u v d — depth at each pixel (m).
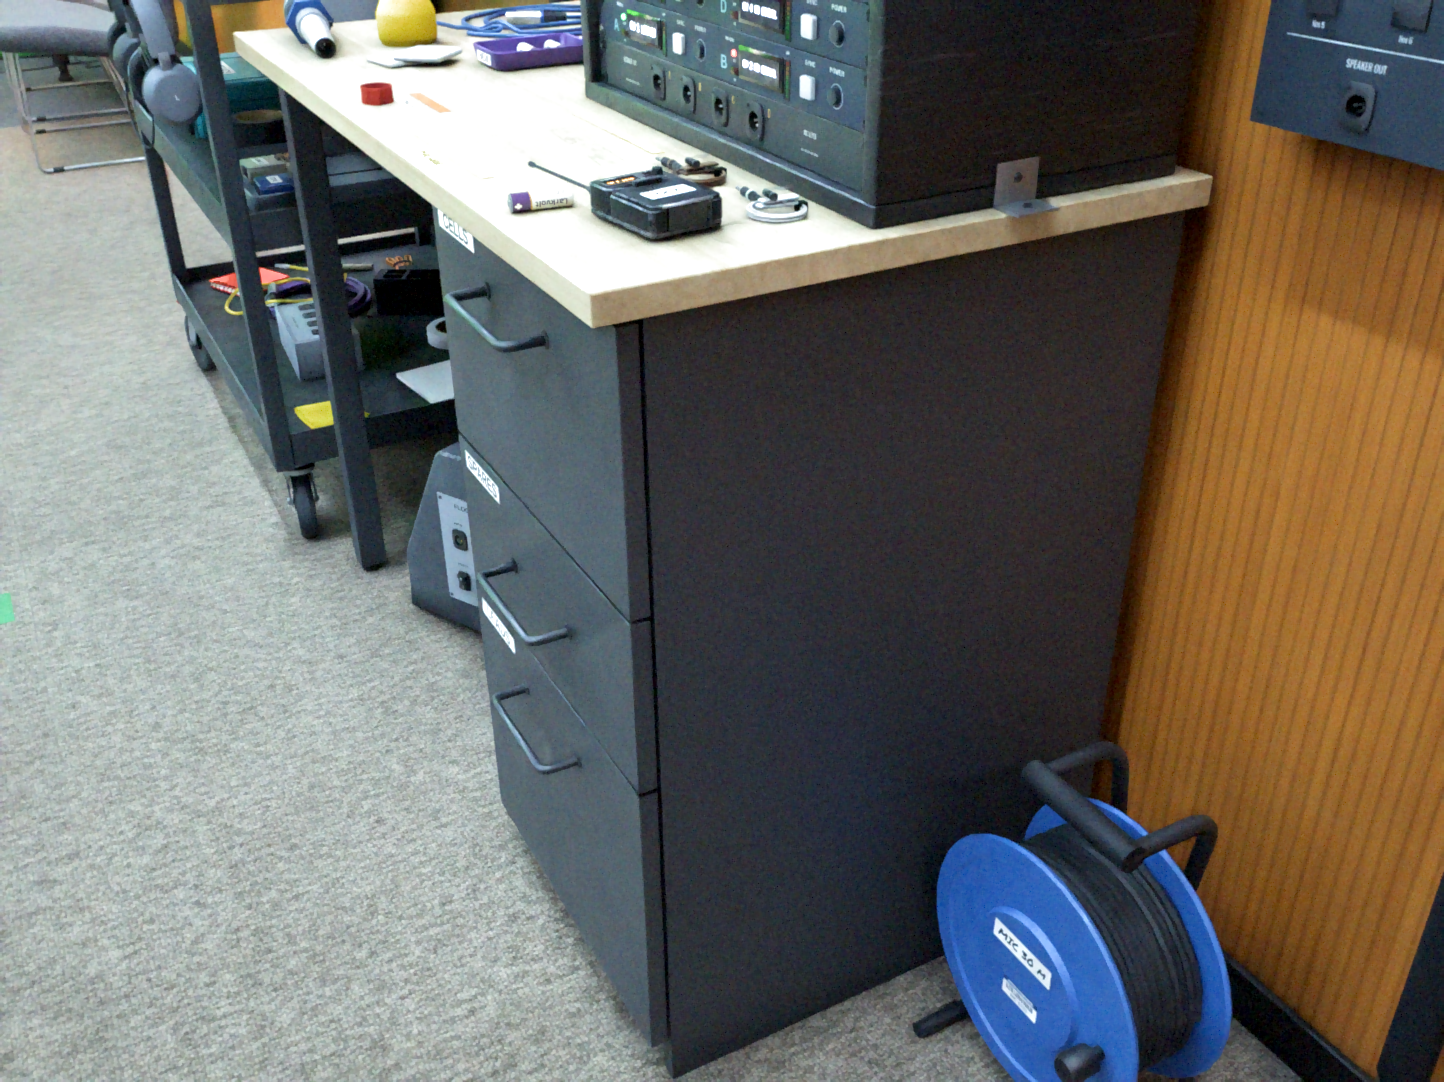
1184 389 1.223
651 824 1.141
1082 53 1.018
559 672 1.233
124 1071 1.321
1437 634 1.053
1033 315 1.093
